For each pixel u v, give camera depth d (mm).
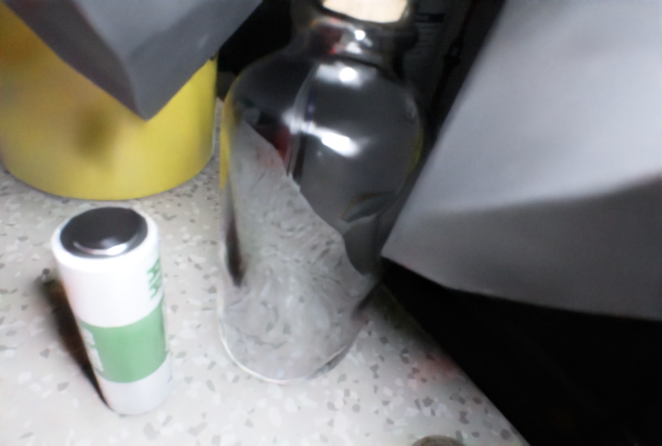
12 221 123
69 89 108
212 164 166
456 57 1121
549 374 1174
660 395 921
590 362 1080
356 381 106
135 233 62
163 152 133
